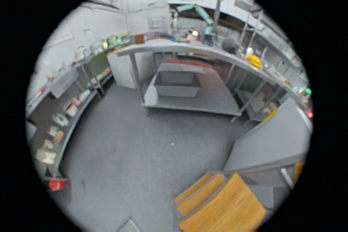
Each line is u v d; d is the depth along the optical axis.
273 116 0.321
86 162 0.651
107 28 1.113
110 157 0.759
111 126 1.007
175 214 0.261
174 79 1.114
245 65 0.330
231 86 1.227
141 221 0.351
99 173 0.613
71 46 0.518
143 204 0.486
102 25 0.902
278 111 0.270
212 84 1.185
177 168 0.740
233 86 1.208
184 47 0.354
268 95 1.030
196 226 0.148
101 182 0.553
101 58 1.505
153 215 0.413
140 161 0.773
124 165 0.728
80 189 0.400
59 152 0.420
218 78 1.347
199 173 0.694
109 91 1.501
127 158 0.780
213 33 0.510
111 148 0.827
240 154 0.564
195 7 0.332
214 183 0.435
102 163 0.697
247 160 0.412
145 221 0.357
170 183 0.645
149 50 0.382
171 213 0.434
